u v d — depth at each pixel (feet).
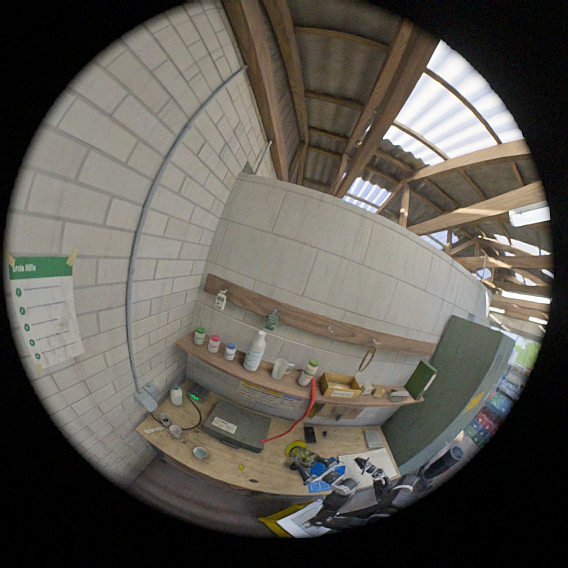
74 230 0.473
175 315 2.222
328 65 1.732
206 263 2.774
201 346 2.255
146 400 1.215
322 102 3.673
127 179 0.837
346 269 2.495
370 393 1.984
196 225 2.177
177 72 0.514
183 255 2.092
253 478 0.815
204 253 2.656
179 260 2.040
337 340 2.505
